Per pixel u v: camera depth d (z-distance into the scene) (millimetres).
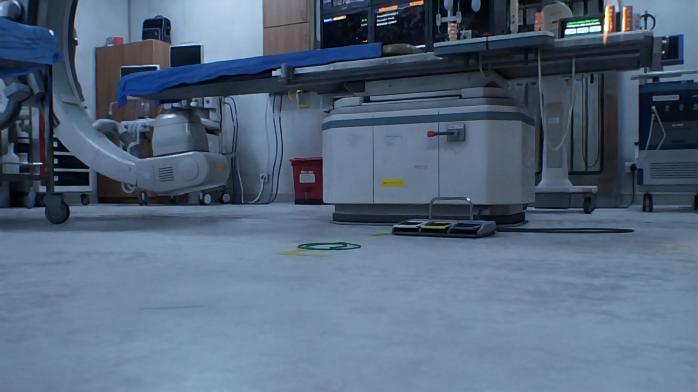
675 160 3958
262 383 592
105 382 599
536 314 895
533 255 1630
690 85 3910
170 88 3550
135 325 844
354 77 3015
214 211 4603
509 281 1200
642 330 793
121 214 4223
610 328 806
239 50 6782
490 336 768
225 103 6459
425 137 2752
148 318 888
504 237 2184
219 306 973
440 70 2823
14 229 2794
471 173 2663
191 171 3608
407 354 690
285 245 1953
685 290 1085
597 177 4729
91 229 2756
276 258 1607
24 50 3001
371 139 2868
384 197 2845
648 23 5004
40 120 5851
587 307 943
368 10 4154
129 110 6810
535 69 2831
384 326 827
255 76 3255
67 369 643
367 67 2939
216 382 597
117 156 3803
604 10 4683
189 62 6324
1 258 1654
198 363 661
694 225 2729
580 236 2201
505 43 2465
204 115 6392
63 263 1536
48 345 741
